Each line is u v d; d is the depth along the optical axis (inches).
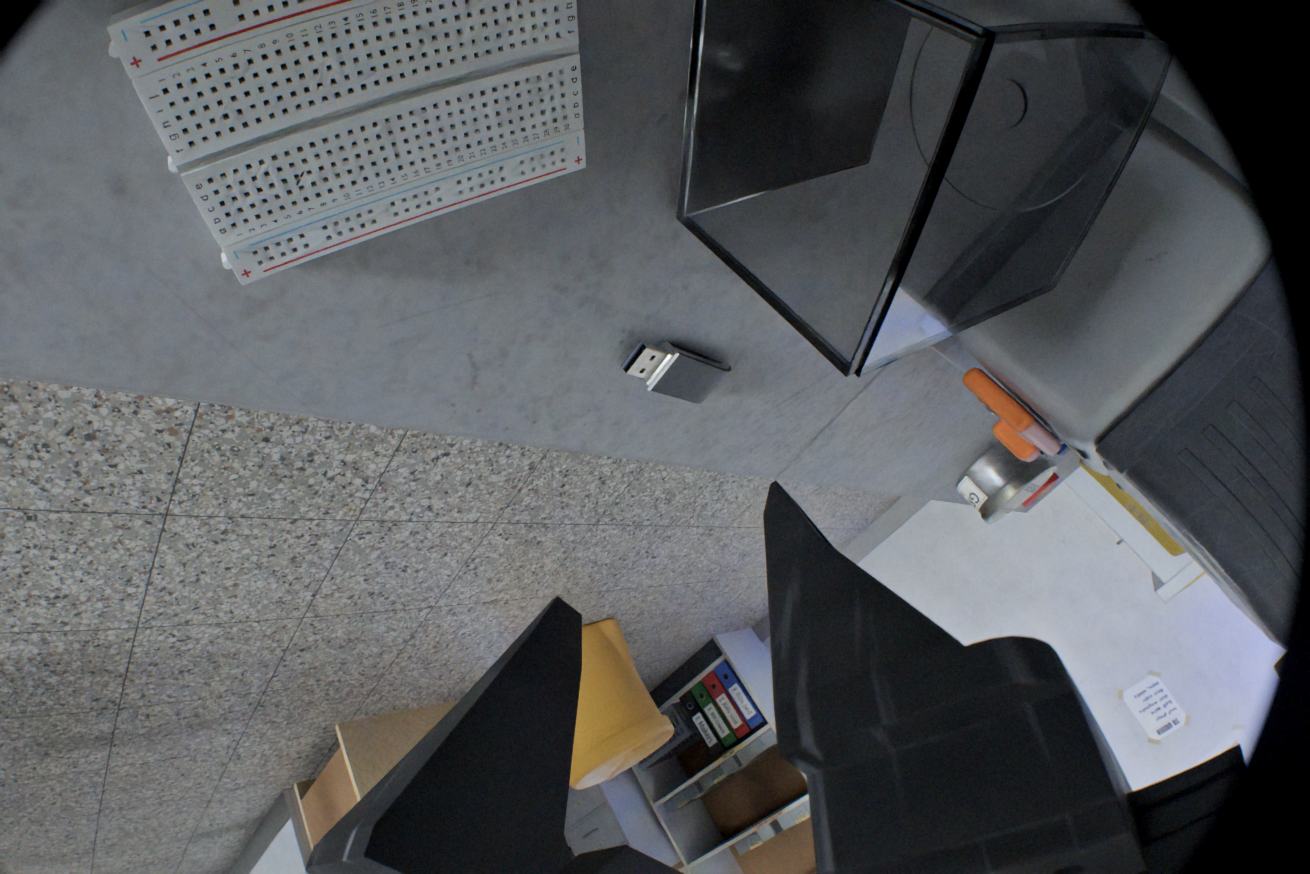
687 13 5.40
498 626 66.07
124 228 4.55
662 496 61.49
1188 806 2.06
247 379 6.14
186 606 40.51
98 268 4.66
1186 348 8.95
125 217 4.50
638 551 68.72
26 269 4.35
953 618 96.71
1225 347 8.52
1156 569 35.23
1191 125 7.30
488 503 48.32
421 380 7.26
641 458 10.93
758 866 115.85
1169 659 75.20
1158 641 76.49
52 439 27.23
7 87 3.39
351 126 4.53
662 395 9.79
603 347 8.31
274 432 33.68
